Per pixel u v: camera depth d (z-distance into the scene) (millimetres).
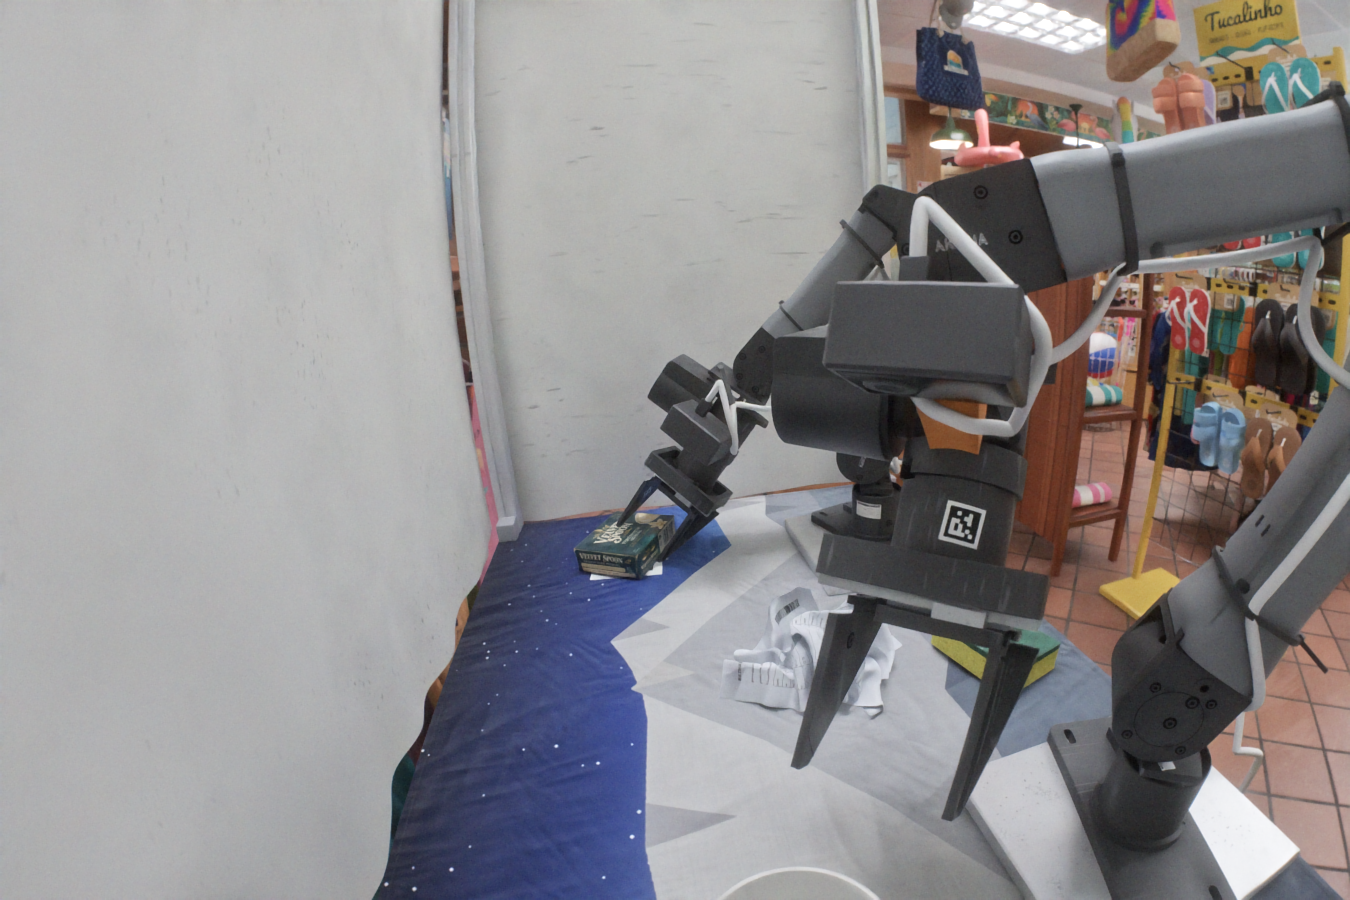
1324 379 1056
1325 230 960
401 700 411
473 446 775
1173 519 2286
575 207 735
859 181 791
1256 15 875
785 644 539
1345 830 722
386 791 352
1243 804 276
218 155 213
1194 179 171
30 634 100
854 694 467
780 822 354
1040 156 203
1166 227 185
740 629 579
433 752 409
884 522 686
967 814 344
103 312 142
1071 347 240
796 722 449
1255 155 154
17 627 94
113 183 134
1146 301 1662
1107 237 197
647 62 676
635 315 796
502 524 785
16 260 93
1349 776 843
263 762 219
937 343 178
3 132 70
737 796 378
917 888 294
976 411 221
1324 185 142
